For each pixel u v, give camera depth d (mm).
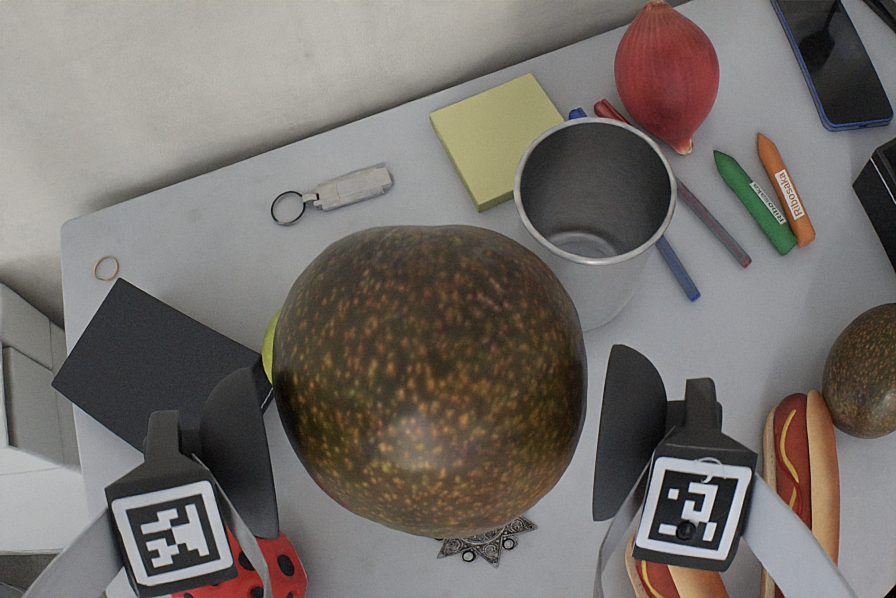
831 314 293
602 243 362
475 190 392
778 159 352
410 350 116
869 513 207
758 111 391
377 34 426
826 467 208
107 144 429
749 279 324
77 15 350
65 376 325
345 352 120
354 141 445
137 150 441
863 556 191
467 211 396
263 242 410
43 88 379
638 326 327
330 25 410
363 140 444
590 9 465
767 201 338
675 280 337
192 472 96
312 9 397
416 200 408
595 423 299
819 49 400
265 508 108
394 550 277
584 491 277
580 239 367
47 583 63
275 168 444
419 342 116
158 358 325
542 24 462
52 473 448
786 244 319
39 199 449
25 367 453
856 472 228
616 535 80
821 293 303
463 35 449
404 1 412
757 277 323
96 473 326
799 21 419
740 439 268
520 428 112
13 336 456
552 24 465
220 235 419
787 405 247
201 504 94
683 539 79
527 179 306
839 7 419
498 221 387
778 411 251
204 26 383
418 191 412
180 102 421
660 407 109
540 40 474
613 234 356
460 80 482
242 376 126
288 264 397
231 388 123
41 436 427
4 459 403
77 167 436
